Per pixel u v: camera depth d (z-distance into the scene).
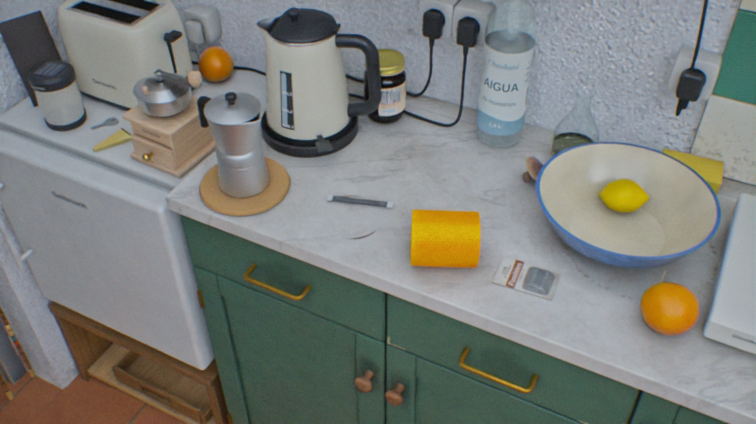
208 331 1.597
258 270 1.305
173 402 1.877
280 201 1.266
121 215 1.391
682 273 1.135
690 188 1.180
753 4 1.107
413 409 1.343
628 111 1.319
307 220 1.230
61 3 1.617
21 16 1.503
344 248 1.181
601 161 1.244
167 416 1.946
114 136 1.462
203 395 1.938
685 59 1.173
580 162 1.237
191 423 1.892
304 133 1.331
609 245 1.164
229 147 1.194
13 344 1.974
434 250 1.099
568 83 1.342
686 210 1.176
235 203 1.248
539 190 1.150
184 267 1.440
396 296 1.167
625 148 1.235
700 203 1.155
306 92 1.285
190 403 1.921
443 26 1.343
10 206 1.585
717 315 1.011
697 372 1.001
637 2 1.197
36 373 2.032
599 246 1.162
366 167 1.332
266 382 1.562
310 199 1.269
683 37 1.196
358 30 1.490
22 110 1.545
